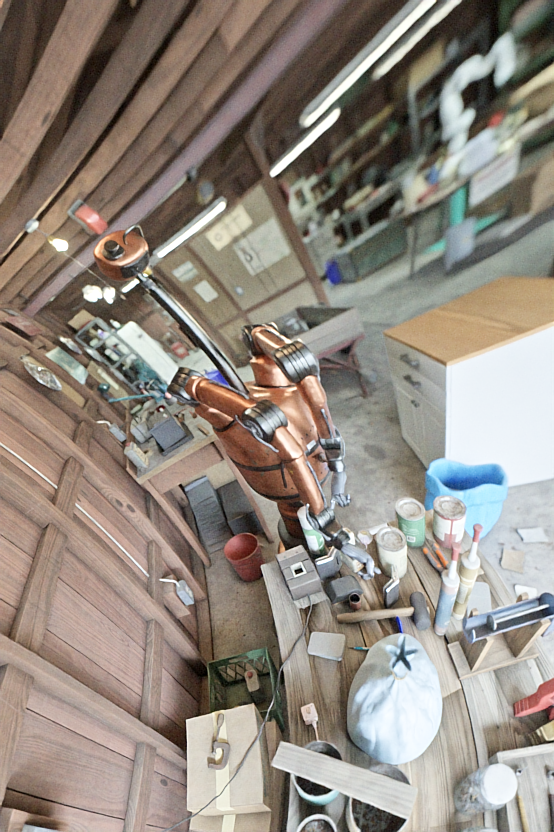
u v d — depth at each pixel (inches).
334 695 23.01
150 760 45.52
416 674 11.26
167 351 150.58
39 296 57.15
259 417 14.73
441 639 11.48
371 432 28.00
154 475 57.99
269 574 33.92
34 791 33.93
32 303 61.15
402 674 11.94
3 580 35.91
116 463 64.62
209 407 21.68
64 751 37.45
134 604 51.81
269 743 38.36
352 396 29.80
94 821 38.85
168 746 46.17
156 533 60.05
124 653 48.50
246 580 63.98
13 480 35.03
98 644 44.69
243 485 49.95
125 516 58.58
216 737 38.49
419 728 11.13
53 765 36.10
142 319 125.27
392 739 13.58
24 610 34.66
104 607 47.20
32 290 55.67
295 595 28.83
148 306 110.17
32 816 28.95
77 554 44.90
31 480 42.67
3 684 31.43
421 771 12.03
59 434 44.87
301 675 27.10
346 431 35.93
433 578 11.97
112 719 40.08
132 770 45.30
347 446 36.89
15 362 45.10
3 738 30.47
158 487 60.60
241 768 34.35
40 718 35.98
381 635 18.76
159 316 114.29
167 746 45.97
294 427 17.12
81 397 64.53
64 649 40.15
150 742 45.14
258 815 35.68
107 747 42.51
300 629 28.42
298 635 28.51
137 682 49.52
